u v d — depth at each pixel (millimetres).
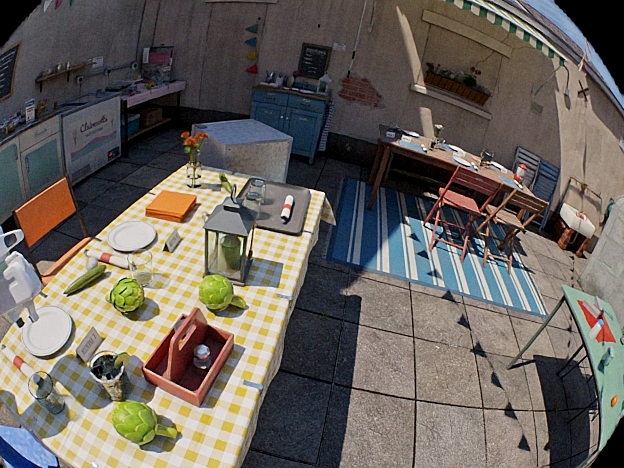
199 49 3681
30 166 1898
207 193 1444
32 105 1677
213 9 3296
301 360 1697
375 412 1492
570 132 3057
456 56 3088
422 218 3310
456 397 1601
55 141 2115
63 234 2132
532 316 2294
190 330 706
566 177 3458
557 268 3125
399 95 3593
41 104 1897
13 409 466
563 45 2237
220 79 3910
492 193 2427
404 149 2795
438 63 3216
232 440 615
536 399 1582
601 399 732
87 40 2401
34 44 1574
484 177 2321
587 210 3576
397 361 1779
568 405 1506
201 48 3669
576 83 2544
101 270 900
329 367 1686
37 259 1851
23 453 775
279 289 1028
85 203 2521
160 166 3306
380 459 1277
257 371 776
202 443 596
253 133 1906
